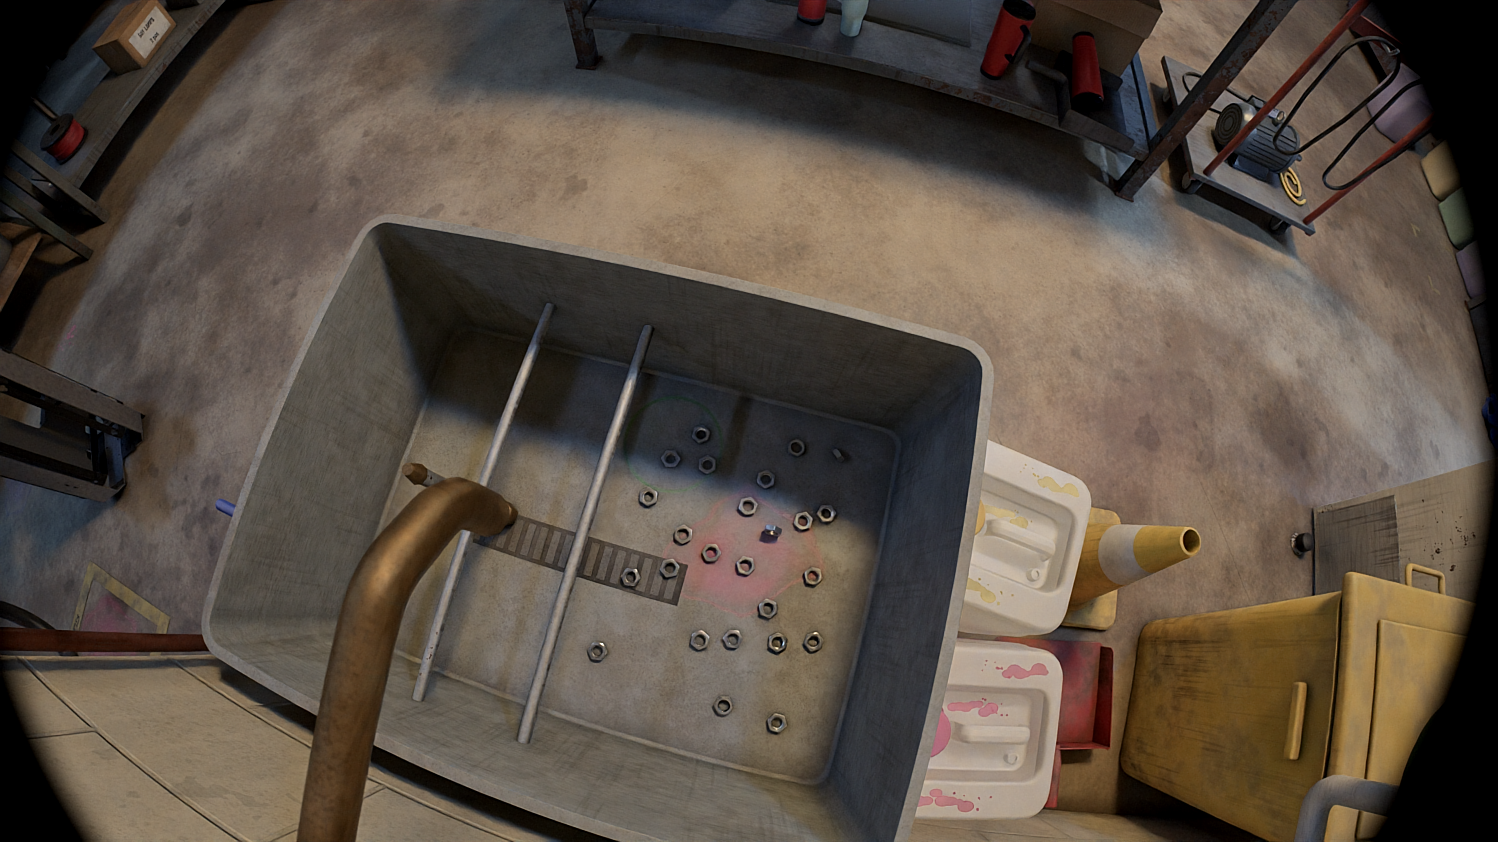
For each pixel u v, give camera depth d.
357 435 0.735
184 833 0.268
